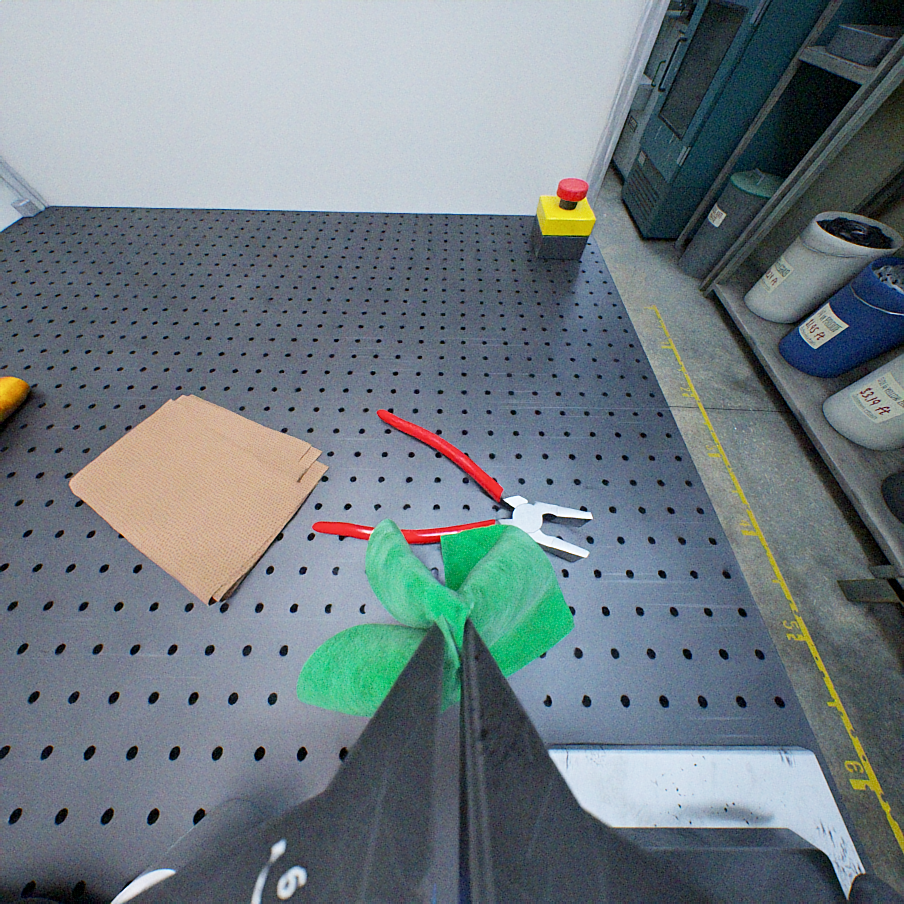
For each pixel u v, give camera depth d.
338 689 0.093
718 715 0.184
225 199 0.484
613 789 0.162
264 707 0.183
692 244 1.711
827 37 1.225
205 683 0.189
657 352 1.438
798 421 1.246
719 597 0.217
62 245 0.436
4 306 0.368
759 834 0.151
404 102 0.387
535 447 0.278
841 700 0.794
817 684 0.810
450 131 0.411
